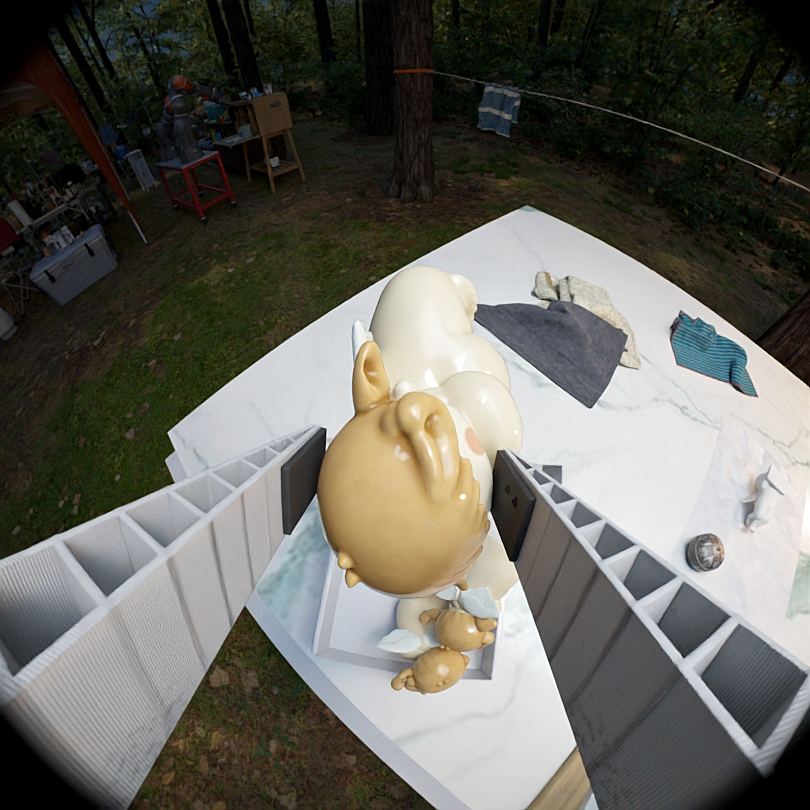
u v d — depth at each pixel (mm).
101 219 2431
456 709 298
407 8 1352
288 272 2129
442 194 2866
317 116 6503
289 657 336
